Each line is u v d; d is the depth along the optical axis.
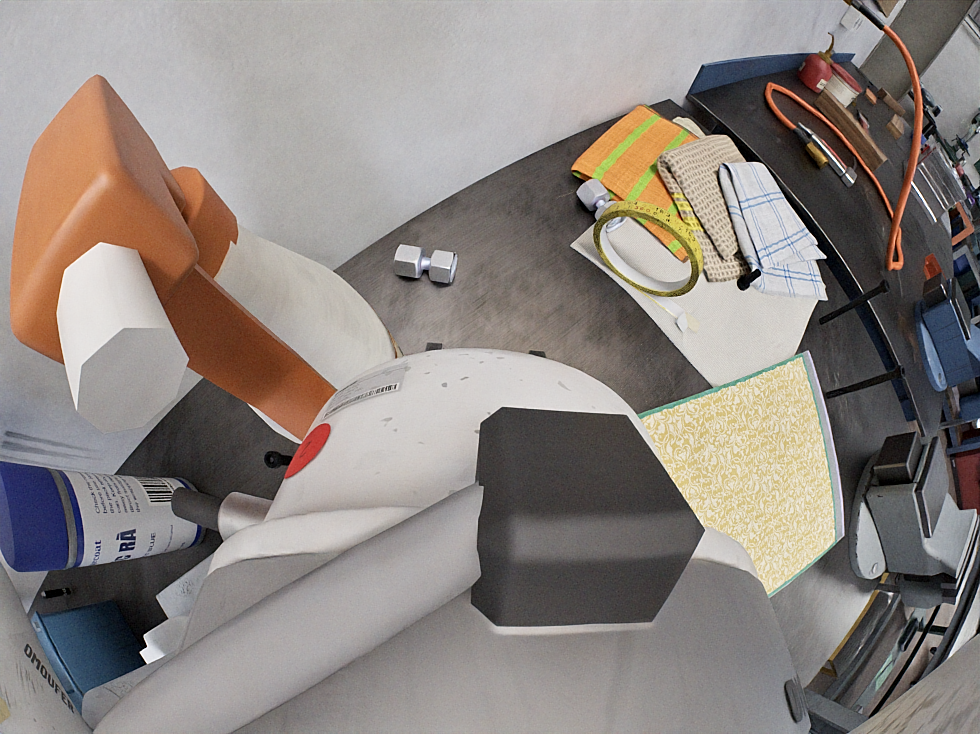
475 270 0.316
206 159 0.142
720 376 0.301
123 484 0.169
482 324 0.305
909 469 0.197
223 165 0.154
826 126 0.451
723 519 0.269
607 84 0.309
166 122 0.105
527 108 0.285
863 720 0.323
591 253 0.324
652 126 0.355
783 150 0.398
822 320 0.317
